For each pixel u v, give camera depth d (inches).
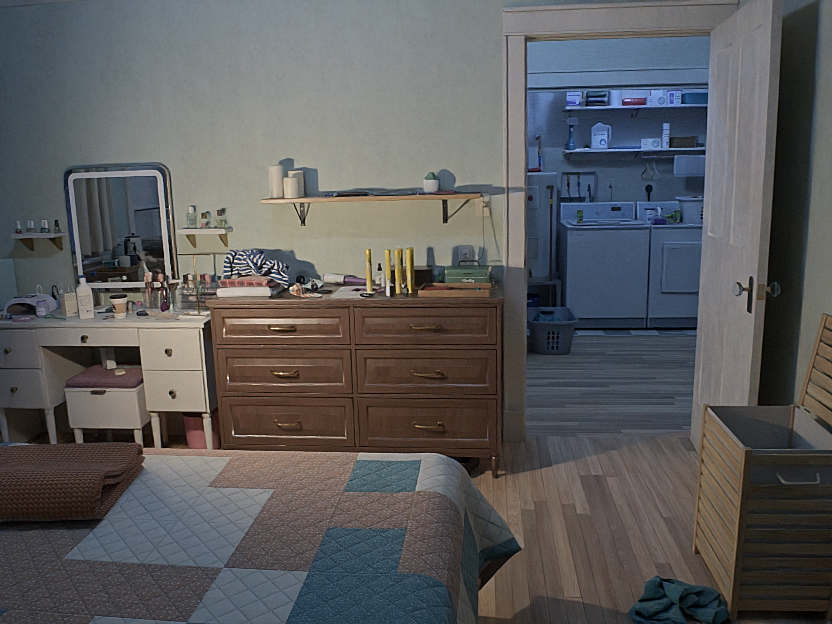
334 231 140.10
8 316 137.40
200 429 138.82
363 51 132.58
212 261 144.07
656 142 242.94
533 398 170.45
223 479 75.73
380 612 51.81
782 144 106.20
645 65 210.36
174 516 67.59
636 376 185.56
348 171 137.42
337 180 138.01
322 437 128.70
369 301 121.82
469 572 68.94
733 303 110.93
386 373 124.80
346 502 69.81
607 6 125.08
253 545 61.99
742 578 83.55
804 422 91.32
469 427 125.15
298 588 55.33
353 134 135.89
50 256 147.76
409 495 70.62
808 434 90.11
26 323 130.78
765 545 82.41
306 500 70.44
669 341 221.05
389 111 134.30
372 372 125.11
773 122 94.59
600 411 159.99
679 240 228.29
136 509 69.14
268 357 126.65
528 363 200.92
